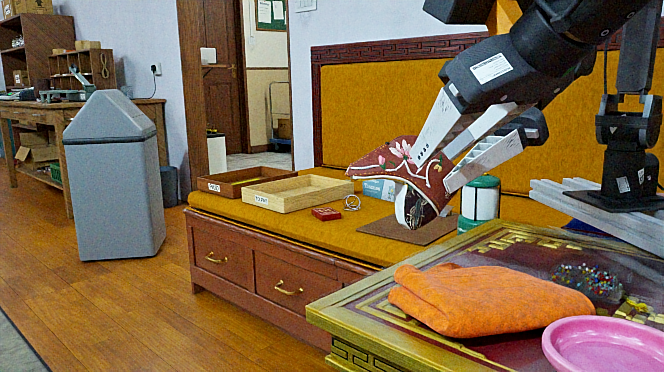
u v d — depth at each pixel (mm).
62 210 3486
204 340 1692
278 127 6066
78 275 2290
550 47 354
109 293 2087
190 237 1998
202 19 5416
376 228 1399
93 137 2326
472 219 1180
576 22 335
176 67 3452
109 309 1938
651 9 788
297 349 1623
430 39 1894
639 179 832
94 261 2468
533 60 365
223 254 1852
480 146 559
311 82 2396
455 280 571
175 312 1902
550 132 1614
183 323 1814
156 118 3603
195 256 2011
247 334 1726
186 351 1624
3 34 4998
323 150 2391
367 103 2143
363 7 2211
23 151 4145
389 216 1517
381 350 521
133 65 3919
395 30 2111
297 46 2554
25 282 2220
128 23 3861
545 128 549
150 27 3621
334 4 2329
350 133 2243
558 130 1595
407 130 2017
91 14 4338
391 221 1464
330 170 2339
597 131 855
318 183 1934
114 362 1567
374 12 2173
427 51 1910
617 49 1463
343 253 1392
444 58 1868
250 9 5702
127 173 2384
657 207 805
